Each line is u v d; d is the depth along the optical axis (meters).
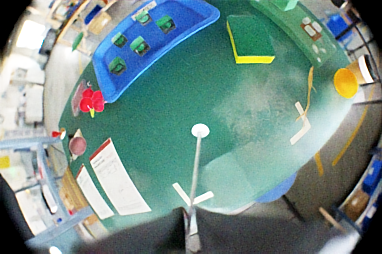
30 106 1.603
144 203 0.248
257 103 0.190
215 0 0.191
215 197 0.212
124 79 0.246
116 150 0.260
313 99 0.159
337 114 0.140
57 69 1.836
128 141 0.250
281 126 0.181
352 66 0.078
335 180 0.636
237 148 0.201
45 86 2.267
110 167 0.267
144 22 0.216
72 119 0.318
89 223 1.070
